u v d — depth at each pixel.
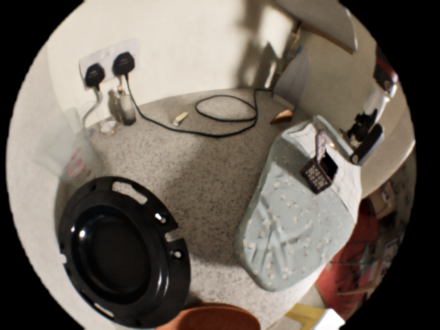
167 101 0.335
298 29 0.234
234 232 0.170
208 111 0.325
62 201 0.118
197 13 0.165
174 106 0.322
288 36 0.295
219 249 0.154
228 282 0.126
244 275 0.133
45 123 0.081
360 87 0.175
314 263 0.100
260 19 0.215
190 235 0.161
